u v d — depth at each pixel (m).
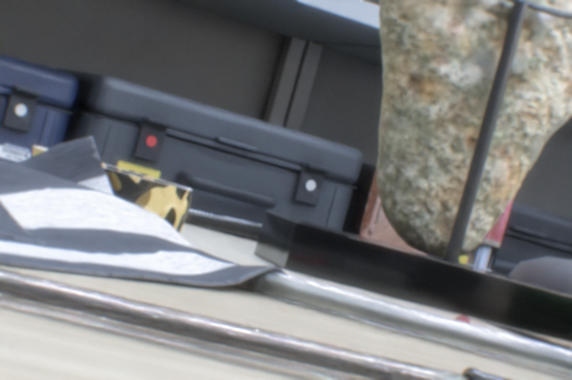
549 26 0.634
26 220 0.460
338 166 2.174
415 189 0.635
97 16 2.493
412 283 0.612
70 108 2.122
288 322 0.418
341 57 2.677
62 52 2.477
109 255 0.453
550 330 0.630
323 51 2.662
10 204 0.474
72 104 2.049
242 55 2.603
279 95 2.592
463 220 0.622
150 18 2.530
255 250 0.645
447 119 0.631
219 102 2.596
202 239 0.652
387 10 0.628
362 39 2.313
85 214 0.498
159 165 2.061
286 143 2.136
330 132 2.686
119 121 2.032
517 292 0.624
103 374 0.243
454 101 0.630
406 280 0.612
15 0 2.436
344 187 2.182
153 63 2.541
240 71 2.605
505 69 0.621
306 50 2.605
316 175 2.147
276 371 0.307
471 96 0.631
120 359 0.264
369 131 2.716
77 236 0.462
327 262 0.602
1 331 0.257
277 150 2.131
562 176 2.892
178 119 2.064
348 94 2.691
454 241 0.622
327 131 2.683
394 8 0.626
